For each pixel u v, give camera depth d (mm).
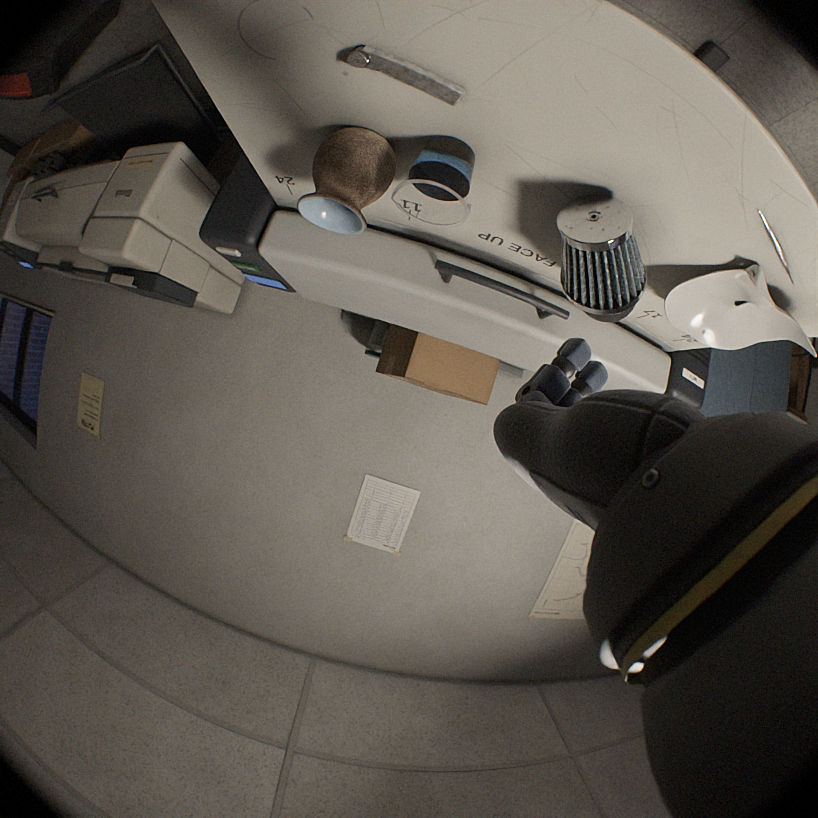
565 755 742
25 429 1053
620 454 56
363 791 540
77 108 323
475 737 873
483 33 91
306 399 1096
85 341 995
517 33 84
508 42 93
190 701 648
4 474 885
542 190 224
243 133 214
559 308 354
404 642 1193
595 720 948
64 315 966
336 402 1104
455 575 1181
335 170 203
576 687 1220
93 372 1011
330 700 938
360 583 1158
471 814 475
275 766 543
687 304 257
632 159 145
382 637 1184
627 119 114
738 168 91
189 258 670
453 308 403
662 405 53
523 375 1142
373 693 1043
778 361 759
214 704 692
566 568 1214
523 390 173
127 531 1073
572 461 71
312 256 373
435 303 405
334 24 93
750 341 233
